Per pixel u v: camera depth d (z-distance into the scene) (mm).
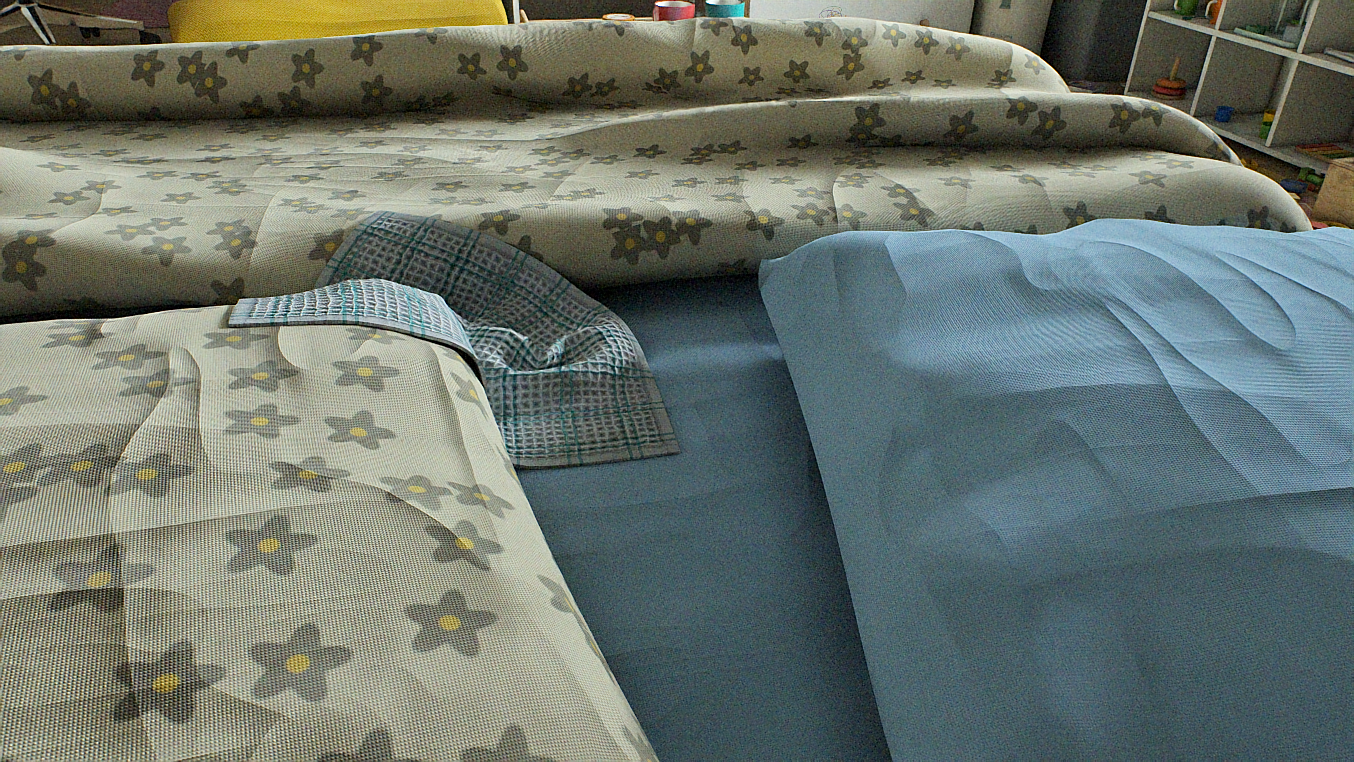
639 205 861
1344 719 366
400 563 404
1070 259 642
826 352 622
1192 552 418
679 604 550
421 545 416
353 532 412
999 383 526
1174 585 409
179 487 419
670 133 1032
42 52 1063
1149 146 1082
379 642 367
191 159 986
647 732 474
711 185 945
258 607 371
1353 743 363
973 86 1289
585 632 426
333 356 548
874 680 426
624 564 578
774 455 677
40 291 776
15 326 576
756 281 923
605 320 795
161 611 362
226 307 624
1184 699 380
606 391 734
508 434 689
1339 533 415
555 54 1134
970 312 604
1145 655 391
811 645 525
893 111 1032
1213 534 422
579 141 1036
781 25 1214
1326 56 2692
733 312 866
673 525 610
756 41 1202
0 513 394
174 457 438
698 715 484
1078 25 3589
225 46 1080
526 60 1124
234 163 978
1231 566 409
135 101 1072
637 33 1154
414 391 535
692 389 751
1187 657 390
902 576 442
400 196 904
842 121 1034
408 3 1825
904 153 1043
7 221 813
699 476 655
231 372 521
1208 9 3045
